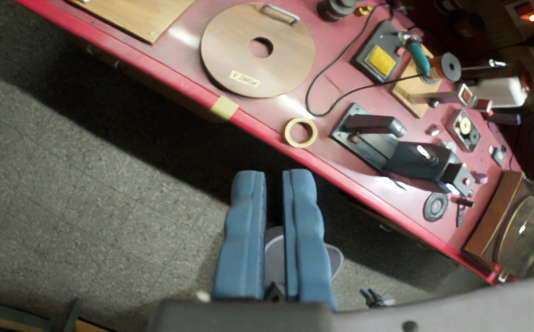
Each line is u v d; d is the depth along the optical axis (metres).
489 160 0.739
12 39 0.892
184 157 1.279
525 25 0.516
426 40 0.580
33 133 1.019
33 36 0.920
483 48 0.658
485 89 0.542
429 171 0.466
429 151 0.491
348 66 0.529
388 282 1.867
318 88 0.518
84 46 0.771
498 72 0.517
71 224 1.156
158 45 0.417
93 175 1.159
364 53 0.510
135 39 0.402
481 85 0.545
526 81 0.469
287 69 0.471
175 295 1.389
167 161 1.258
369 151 0.563
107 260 1.242
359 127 0.482
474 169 0.716
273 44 0.454
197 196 1.332
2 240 1.031
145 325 1.365
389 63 0.518
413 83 0.568
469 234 0.773
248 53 0.445
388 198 0.621
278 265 1.240
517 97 0.488
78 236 1.176
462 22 0.563
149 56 0.417
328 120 0.537
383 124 0.427
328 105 0.531
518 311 0.052
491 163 0.746
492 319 0.052
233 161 1.354
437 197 0.668
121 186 1.211
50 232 1.121
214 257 1.417
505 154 0.772
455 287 2.246
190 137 1.270
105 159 1.165
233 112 0.479
